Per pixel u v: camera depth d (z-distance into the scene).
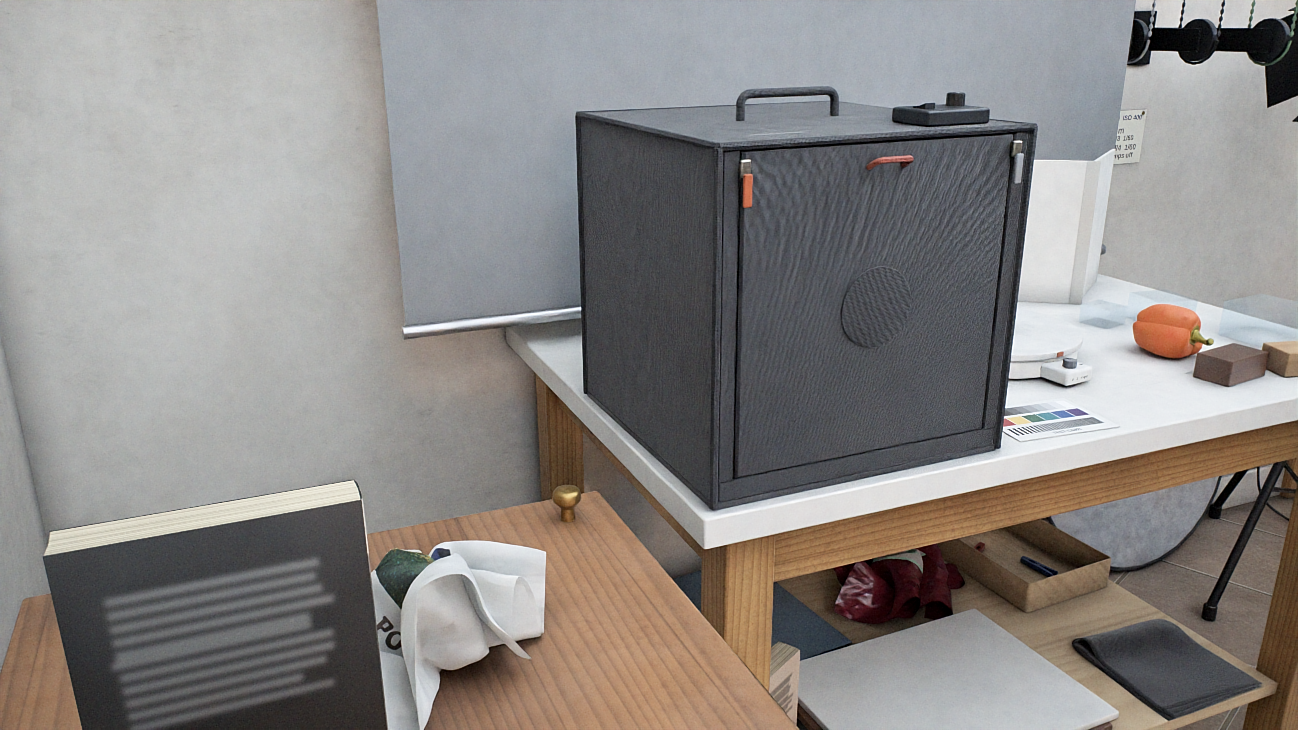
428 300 1.442
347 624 0.537
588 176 1.203
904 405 1.068
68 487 1.469
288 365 1.538
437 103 1.365
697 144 0.922
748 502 1.025
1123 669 1.596
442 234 1.421
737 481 1.011
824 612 1.771
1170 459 1.314
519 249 1.471
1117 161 2.049
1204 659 1.622
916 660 1.577
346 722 0.554
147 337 1.449
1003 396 1.119
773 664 1.341
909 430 1.081
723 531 1.007
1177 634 1.672
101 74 1.331
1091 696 1.490
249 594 0.511
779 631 1.710
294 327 1.524
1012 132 1.047
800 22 1.533
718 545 1.011
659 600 0.802
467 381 1.657
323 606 0.528
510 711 0.675
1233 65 2.094
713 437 0.980
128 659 0.496
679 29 1.464
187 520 0.500
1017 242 1.064
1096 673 1.600
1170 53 2.020
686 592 1.828
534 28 1.384
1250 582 2.189
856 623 1.738
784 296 0.966
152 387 1.472
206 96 1.386
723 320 0.948
